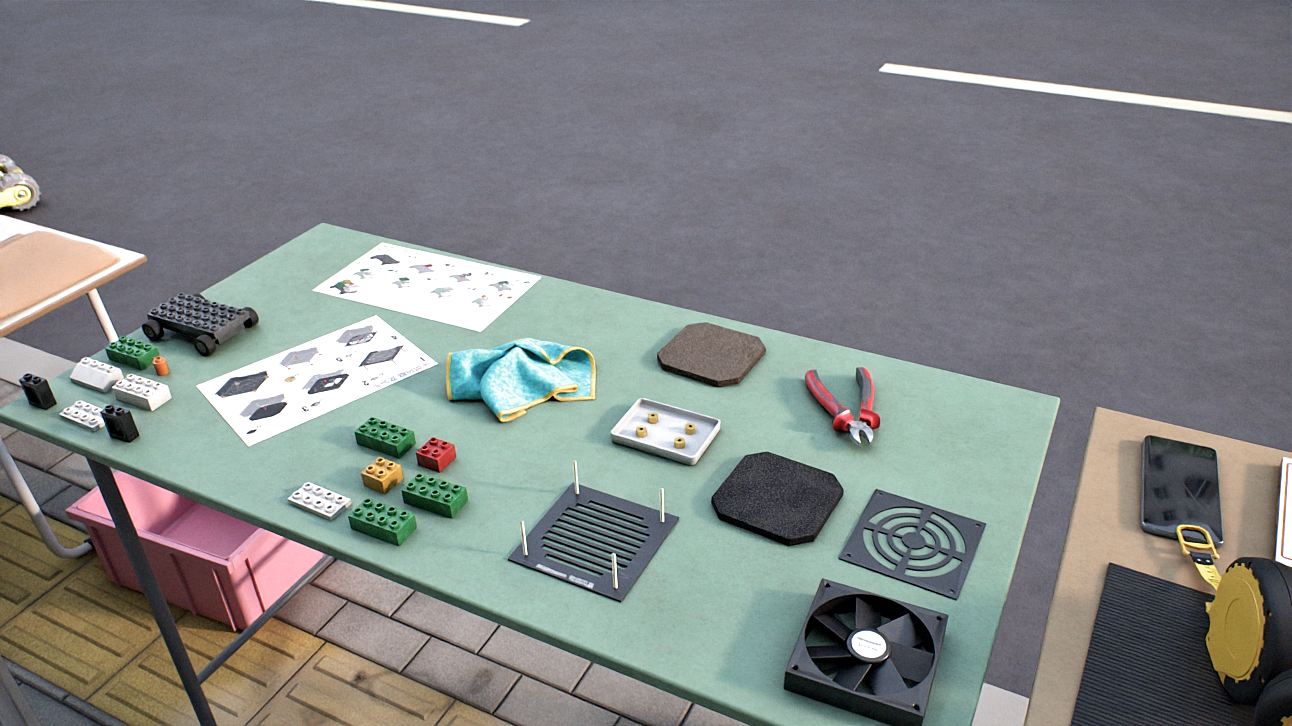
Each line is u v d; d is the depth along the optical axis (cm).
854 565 100.4
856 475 111.9
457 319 141.9
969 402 123.0
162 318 137.7
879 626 92.7
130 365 133.4
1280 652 78.5
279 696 178.4
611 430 117.5
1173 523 103.2
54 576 204.1
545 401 125.0
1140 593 96.2
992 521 105.3
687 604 96.6
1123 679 87.9
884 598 93.5
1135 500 107.6
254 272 155.1
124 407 125.8
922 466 113.0
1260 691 80.2
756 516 105.2
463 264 155.7
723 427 119.8
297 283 151.8
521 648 185.9
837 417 117.2
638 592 98.0
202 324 135.3
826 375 128.5
